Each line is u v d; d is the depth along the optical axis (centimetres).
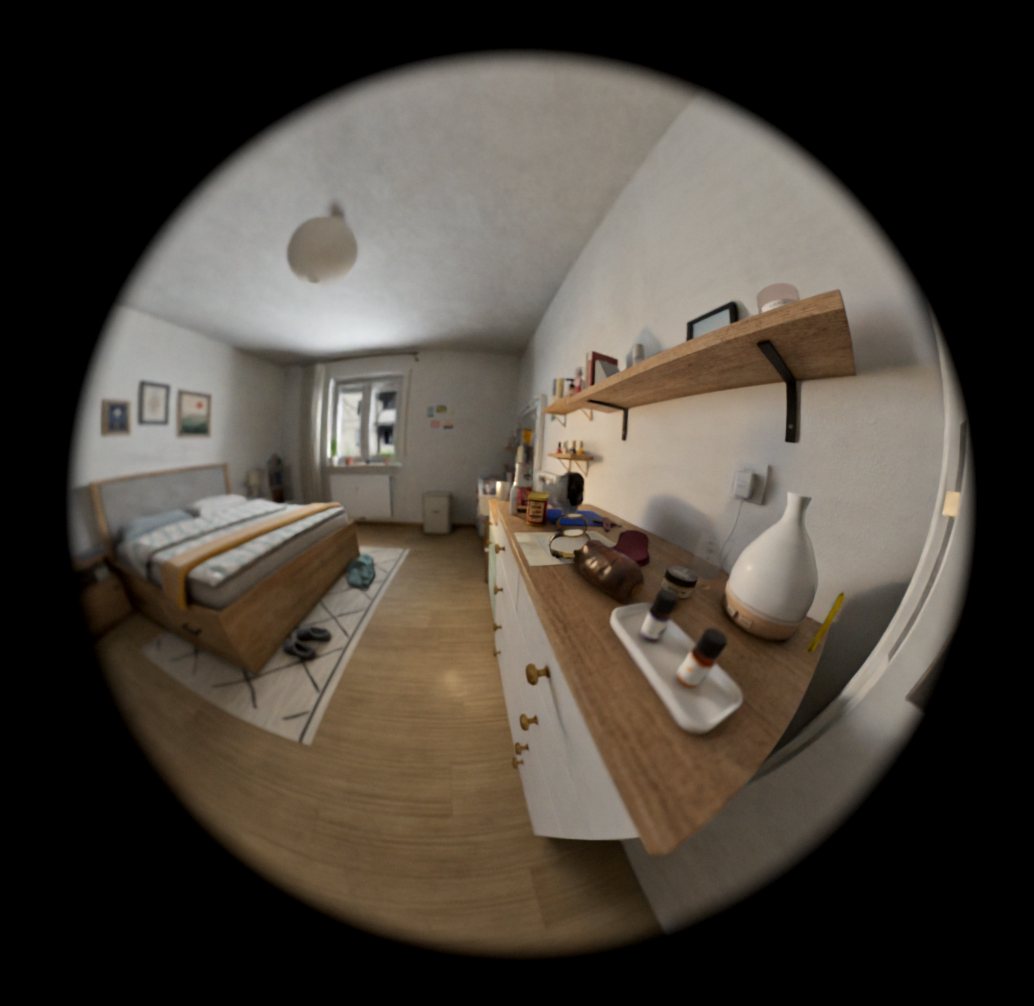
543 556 40.9
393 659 85.1
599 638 20.4
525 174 32.5
